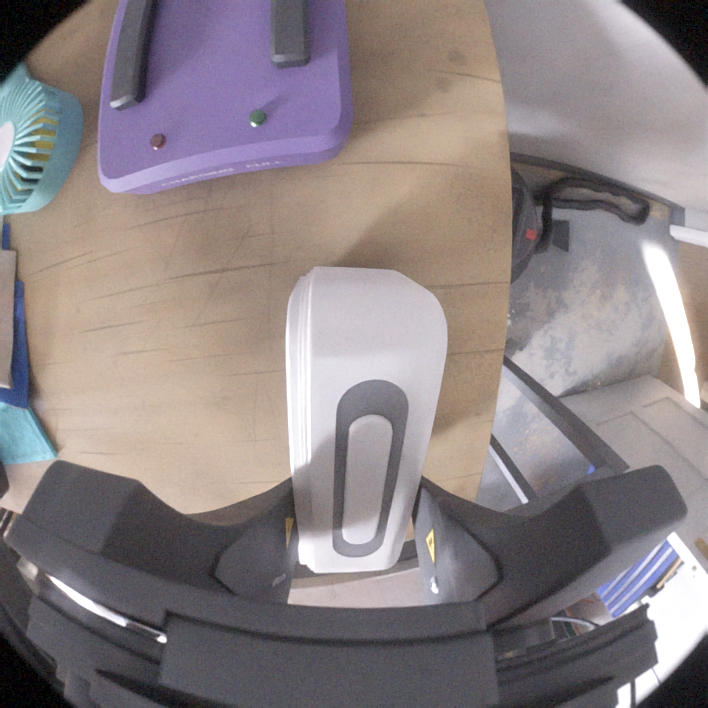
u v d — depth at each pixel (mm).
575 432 408
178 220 132
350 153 129
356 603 317
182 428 176
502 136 129
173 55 74
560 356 1215
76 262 131
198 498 200
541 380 1251
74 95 89
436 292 159
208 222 135
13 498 197
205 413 174
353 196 138
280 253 145
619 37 124
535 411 1314
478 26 100
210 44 75
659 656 652
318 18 75
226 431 180
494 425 1314
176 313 150
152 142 87
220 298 150
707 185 439
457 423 193
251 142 96
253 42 77
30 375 151
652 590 767
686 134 254
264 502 88
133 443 178
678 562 682
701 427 853
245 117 91
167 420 174
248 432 181
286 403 176
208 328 155
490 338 172
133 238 132
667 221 995
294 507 113
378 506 108
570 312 1139
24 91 54
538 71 278
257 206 135
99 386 160
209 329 155
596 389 1301
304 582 301
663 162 457
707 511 503
